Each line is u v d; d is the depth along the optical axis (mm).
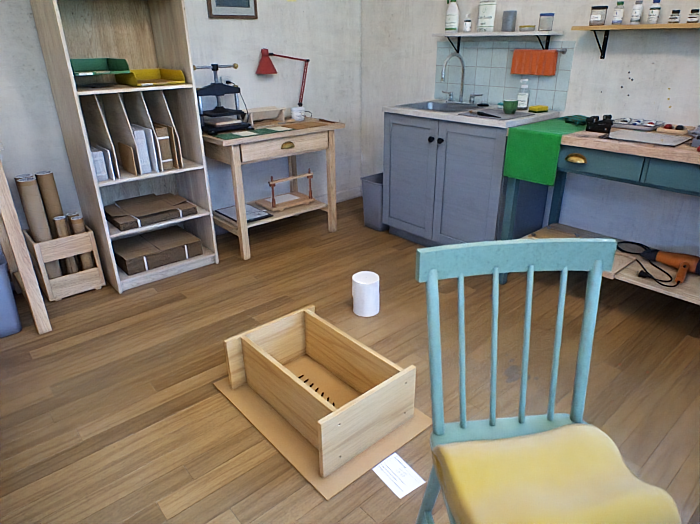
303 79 3537
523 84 2863
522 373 1122
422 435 1728
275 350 2045
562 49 2729
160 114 2789
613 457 1009
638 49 2457
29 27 2475
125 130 2622
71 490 1532
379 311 2516
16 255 2186
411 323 2407
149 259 2819
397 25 3547
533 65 2820
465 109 3124
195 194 3023
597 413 1820
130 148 2561
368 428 1636
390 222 3383
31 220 2532
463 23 3146
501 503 897
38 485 1550
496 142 2593
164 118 2761
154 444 1703
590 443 1017
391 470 1589
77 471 1599
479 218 2820
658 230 2618
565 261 1068
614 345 2218
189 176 3016
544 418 1163
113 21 2695
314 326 2051
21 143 2598
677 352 2164
